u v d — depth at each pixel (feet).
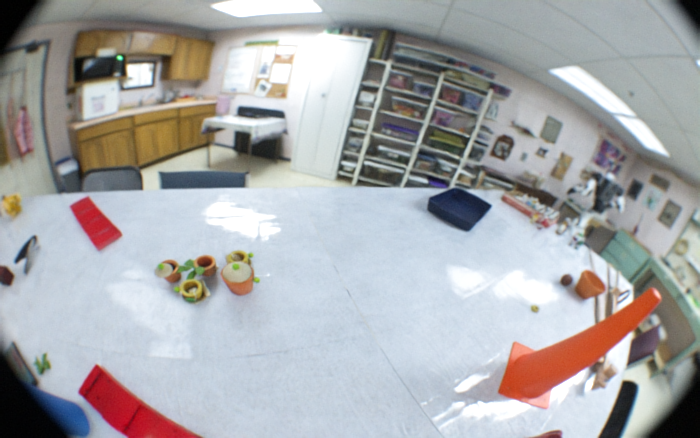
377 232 2.607
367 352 1.221
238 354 0.980
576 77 4.005
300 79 8.457
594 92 4.097
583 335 0.738
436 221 3.174
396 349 1.271
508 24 3.211
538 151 7.913
